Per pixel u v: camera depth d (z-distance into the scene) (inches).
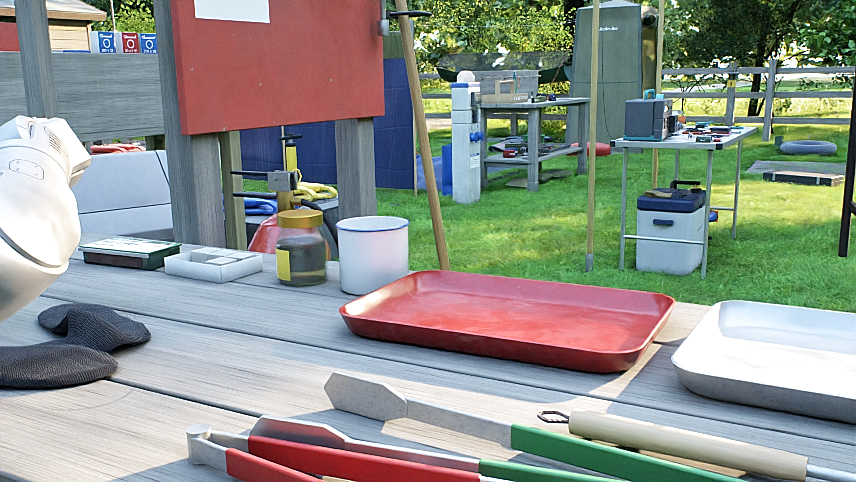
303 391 25.78
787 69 432.68
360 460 19.49
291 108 66.14
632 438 21.02
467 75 246.20
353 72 73.34
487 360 28.25
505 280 35.67
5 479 20.78
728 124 445.09
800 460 19.12
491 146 404.56
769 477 19.85
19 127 22.04
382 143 274.17
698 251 169.76
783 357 27.56
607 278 158.09
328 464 19.89
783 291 149.69
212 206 60.24
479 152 255.28
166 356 29.25
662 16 196.92
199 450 20.77
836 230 198.99
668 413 23.63
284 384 26.40
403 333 29.60
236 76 60.23
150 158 89.53
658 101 154.59
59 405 25.03
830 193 256.40
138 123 128.94
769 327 30.64
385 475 19.29
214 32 57.87
